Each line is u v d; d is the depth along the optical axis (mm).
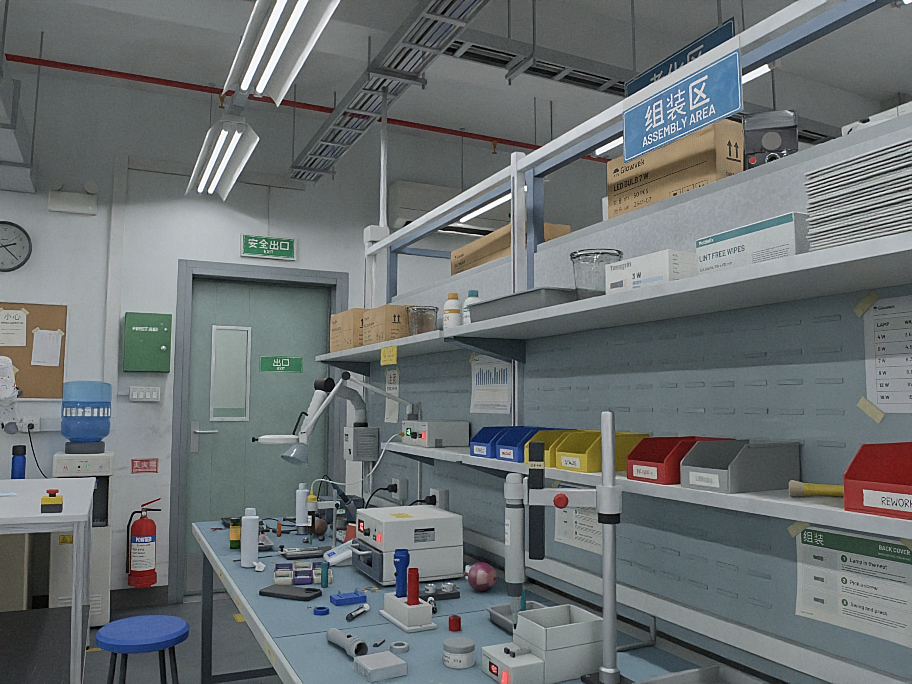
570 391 1777
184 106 4644
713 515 1337
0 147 3427
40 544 4094
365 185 5155
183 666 3341
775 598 1200
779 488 1138
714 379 1351
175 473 4446
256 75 2937
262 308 4924
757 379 1259
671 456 1221
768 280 1000
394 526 1896
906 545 997
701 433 1375
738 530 1281
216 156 3817
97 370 4303
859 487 892
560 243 2037
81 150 4353
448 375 2421
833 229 902
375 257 3194
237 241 4730
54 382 4184
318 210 4989
